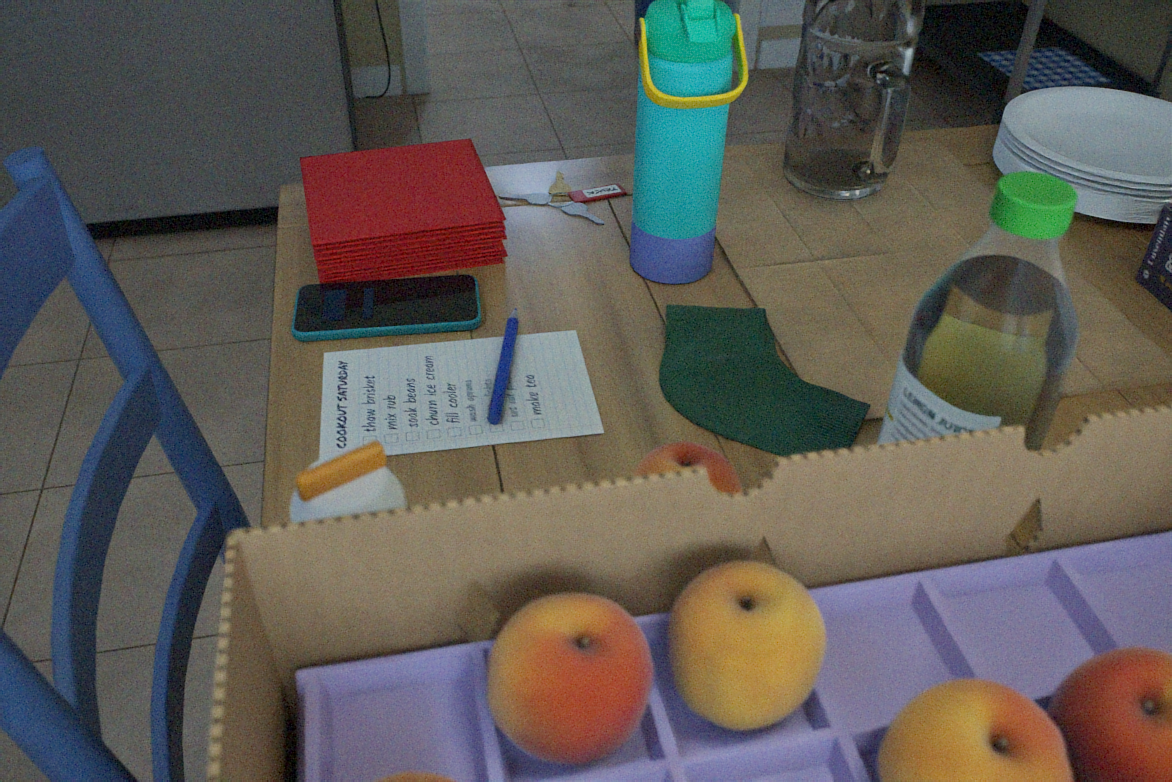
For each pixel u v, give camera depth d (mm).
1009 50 2933
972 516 514
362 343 816
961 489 499
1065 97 1076
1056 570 531
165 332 2117
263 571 440
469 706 474
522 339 820
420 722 469
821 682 473
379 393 765
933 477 489
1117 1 2826
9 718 480
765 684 432
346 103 2281
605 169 1053
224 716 361
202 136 2233
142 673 1467
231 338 2102
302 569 444
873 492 488
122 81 2127
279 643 470
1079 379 779
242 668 402
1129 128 1046
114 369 2019
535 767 452
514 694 423
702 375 773
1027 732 400
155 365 759
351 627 473
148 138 2212
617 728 427
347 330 815
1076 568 538
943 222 964
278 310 851
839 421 735
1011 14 3172
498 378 766
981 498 506
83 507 639
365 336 820
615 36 3461
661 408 756
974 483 498
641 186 843
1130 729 402
